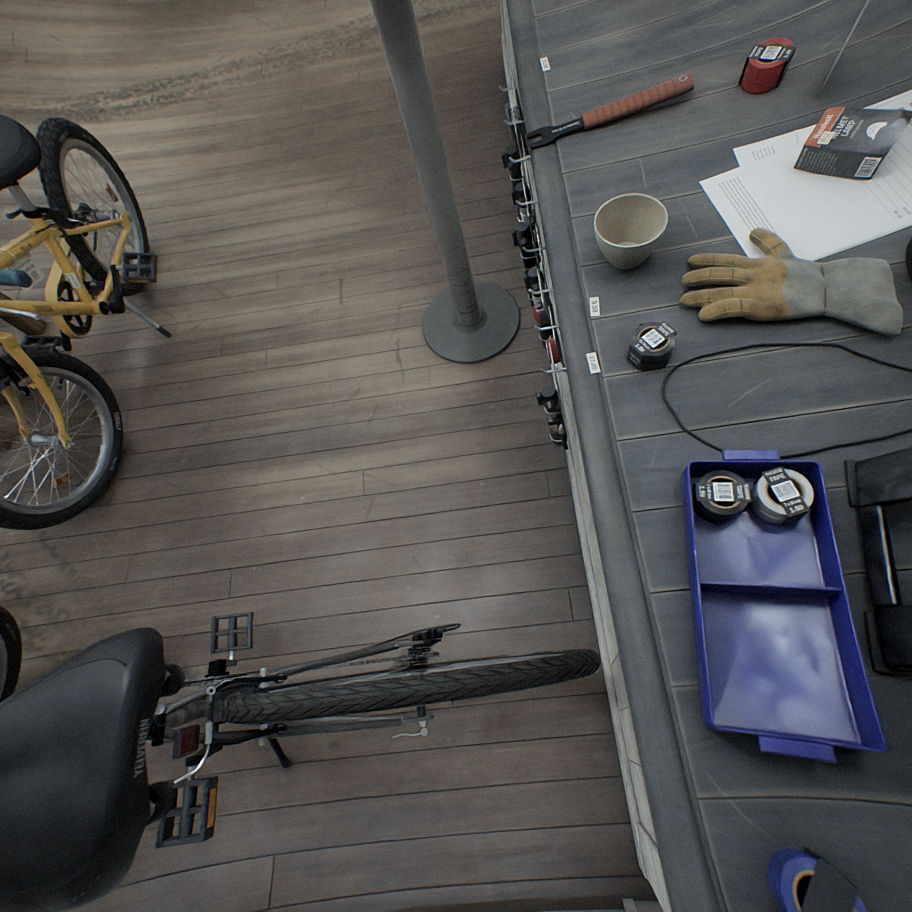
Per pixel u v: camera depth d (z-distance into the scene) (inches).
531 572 63.03
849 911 20.77
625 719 47.33
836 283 30.95
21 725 23.97
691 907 22.25
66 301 75.54
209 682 48.25
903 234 32.69
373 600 64.46
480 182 89.04
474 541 65.48
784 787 23.23
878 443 28.18
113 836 22.39
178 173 100.11
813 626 25.17
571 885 51.55
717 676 24.89
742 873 22.42
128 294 84.77
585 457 30.39
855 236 33.10
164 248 93.24
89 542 73.07
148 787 23.69
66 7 119.51
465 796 55.34
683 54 41.32
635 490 28.98
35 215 68.76
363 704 32.91
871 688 24.17
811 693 24.19
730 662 25.04
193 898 55.90
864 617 25.11
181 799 59.27
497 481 68.13
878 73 37.42
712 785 23.54
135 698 23.51
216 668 51.29
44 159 72.62
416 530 67.12
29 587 71.69
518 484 67.56
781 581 26.08
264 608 66.05
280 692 35.26
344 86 103.25
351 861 54.75
